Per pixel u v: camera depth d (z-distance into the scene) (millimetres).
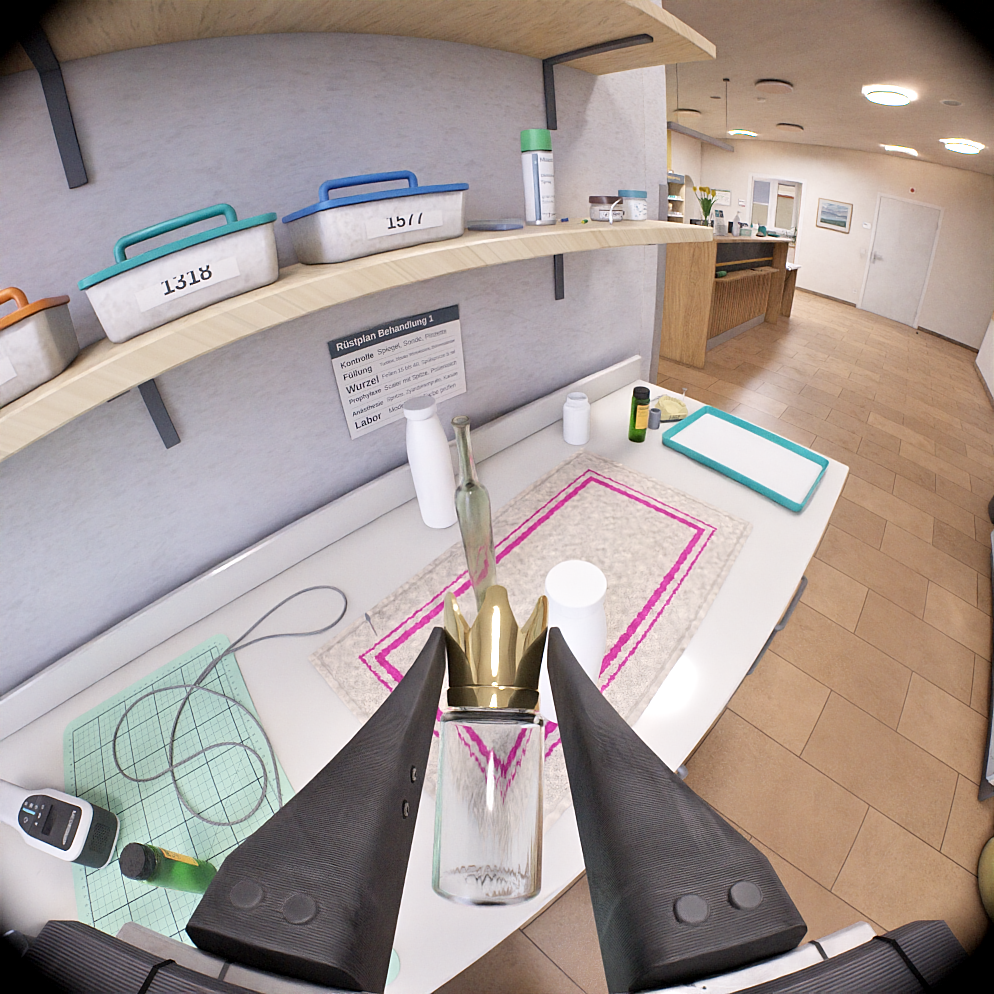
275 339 455
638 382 958
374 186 437
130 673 418
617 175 679
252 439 490
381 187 444
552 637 121
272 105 309
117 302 208
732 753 1023
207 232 224
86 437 339
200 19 190
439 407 673
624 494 635
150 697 391
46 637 358
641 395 695
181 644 461
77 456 337
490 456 751
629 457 718
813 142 4450
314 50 296
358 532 620
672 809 51
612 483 658
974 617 1126
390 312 542
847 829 740
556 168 590
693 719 360
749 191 5979
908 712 945
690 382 2998
